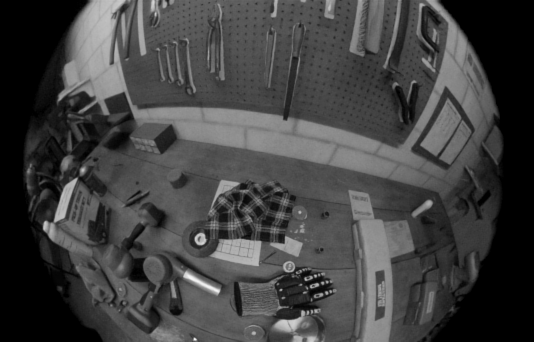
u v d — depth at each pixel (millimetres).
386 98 310
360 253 295
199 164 549
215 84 414
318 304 233
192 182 483
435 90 195
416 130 348
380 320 125
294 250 346
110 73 364
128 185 429
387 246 286
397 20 109
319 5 177
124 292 154
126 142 635
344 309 210
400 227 358
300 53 300
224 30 272
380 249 284
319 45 269
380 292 190
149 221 296
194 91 442
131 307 109
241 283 214
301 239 371
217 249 330
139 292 183
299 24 218
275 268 310
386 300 165
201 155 587
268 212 427
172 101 483
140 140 526
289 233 383
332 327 175
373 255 275
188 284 250
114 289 145
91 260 151
